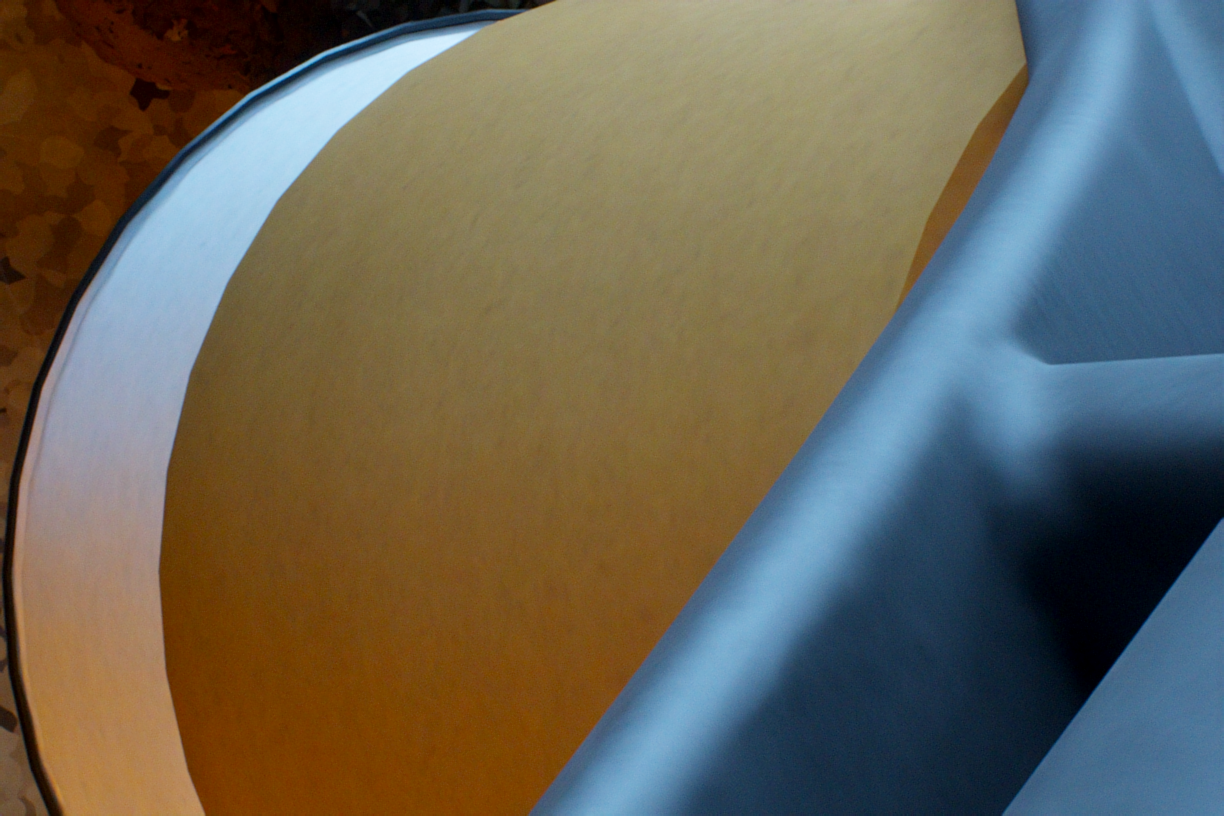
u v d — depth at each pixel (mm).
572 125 137
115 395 166
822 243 113
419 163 147
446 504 131
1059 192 55
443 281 137
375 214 147
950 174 109
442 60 160
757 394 113
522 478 126
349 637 138
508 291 131
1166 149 67
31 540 172
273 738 145
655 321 121
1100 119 62
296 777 144
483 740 129
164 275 168
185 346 161
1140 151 63
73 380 172
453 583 130
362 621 137
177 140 269
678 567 116
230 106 271
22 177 264
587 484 122
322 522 140
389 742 136
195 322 161
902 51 119
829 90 121
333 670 139
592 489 121
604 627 120
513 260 132
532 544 125
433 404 133
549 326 127
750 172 121
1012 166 58
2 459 260
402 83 160
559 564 123
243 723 148
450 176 143
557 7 161
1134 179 61
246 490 147
